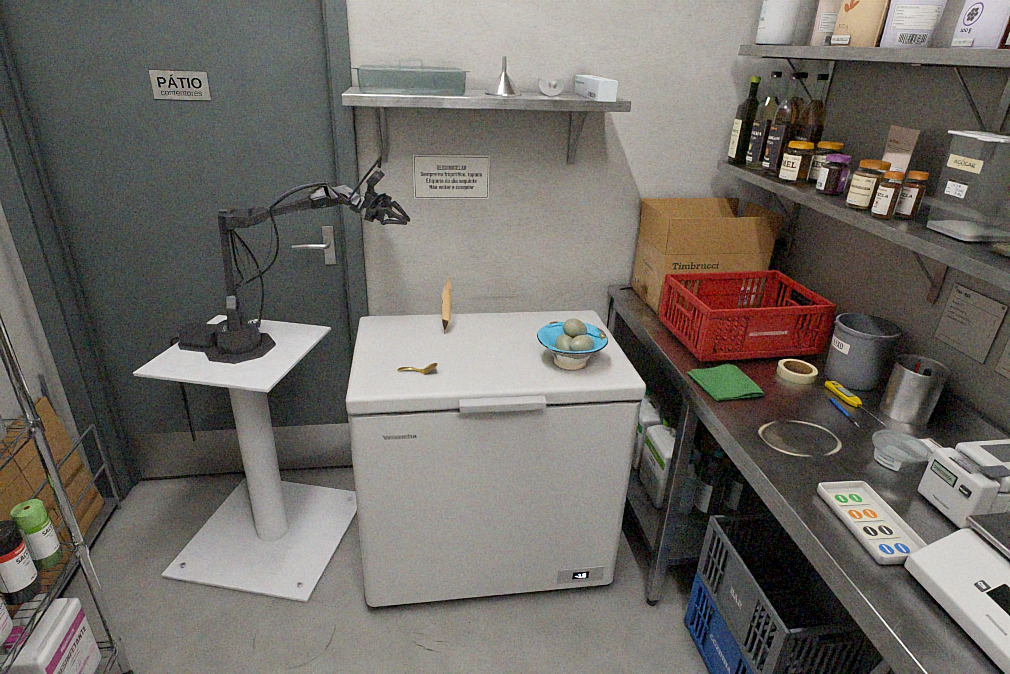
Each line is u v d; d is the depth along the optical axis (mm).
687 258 1961
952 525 1162
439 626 1938
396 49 1839
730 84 2031
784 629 1434
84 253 2076
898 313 1660
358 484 1726
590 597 2060
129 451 2442
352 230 2053
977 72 1406
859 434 1431
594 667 1829
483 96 1698
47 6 1757
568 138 2032
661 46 1945
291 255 2183
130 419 2379
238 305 1888
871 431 1445
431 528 1833
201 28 1835
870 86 1734
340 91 1857
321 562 2141
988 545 990
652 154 2098
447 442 1700
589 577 2028
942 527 1156
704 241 1940
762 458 1334
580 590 2086
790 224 2111
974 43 1135
